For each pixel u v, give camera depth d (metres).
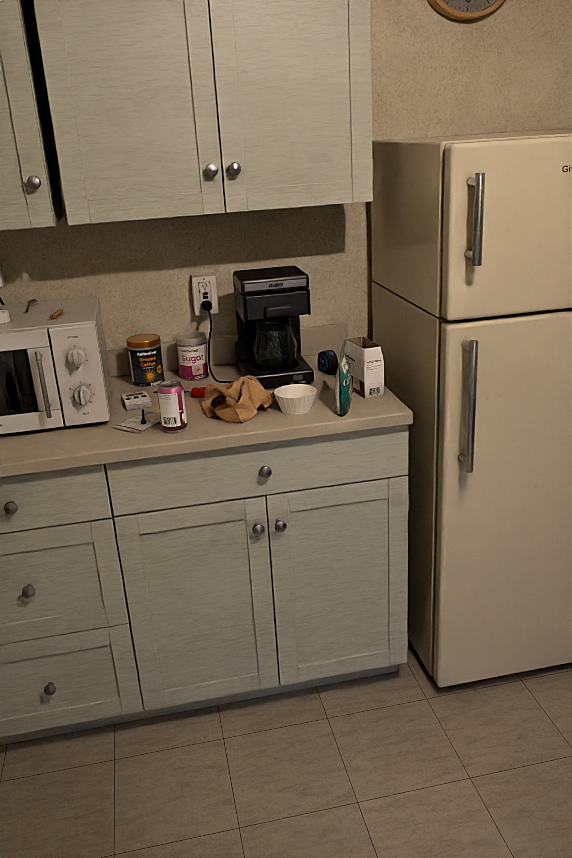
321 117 1.930
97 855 1.819
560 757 2.018
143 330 2.335
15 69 1.749
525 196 1.742
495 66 2.266
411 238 1.981
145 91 1.827
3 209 1.850
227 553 2.005
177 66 1.821
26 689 2.029
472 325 1.832
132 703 2.106
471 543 2.062
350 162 1.984
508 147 1.693
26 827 1.905
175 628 2.055
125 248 2.238
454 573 2.086
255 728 2.178
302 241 2.337
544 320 1.865
